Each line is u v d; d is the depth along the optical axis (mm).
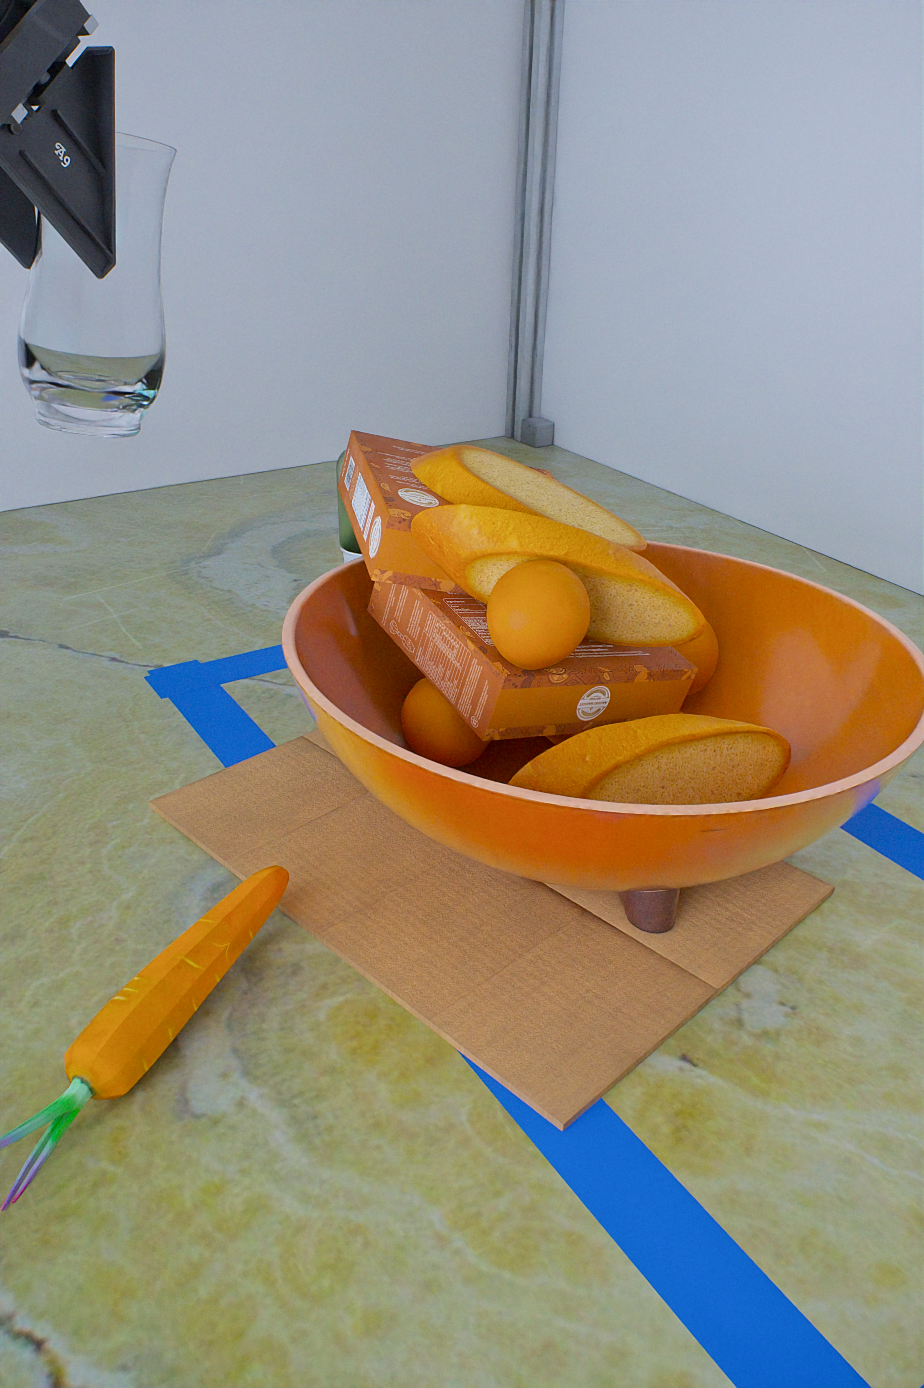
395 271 1129
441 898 529
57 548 936
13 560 909
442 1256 367
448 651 549
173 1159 398
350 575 621
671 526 1025
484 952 495
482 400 1254
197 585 872
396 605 588
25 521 994
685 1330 346
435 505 577
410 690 630
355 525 609
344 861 552
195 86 952
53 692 710
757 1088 435
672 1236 376
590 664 550
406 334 1167
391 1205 384
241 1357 335
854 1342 343
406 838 571
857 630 600
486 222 1162
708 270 1002
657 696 580
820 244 893
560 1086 428
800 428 957
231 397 1091
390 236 1110
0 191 550
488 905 525
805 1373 334
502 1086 433
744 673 650
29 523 989
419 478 605
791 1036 460
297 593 862
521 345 1221
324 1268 362
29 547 937
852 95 835
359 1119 417
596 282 1135
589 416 1197
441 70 1066
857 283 873
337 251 1086
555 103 1114
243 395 1096
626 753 500
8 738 657
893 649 567
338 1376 331
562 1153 405
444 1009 463
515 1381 331
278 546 952
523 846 440
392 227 1107
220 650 770
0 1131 407
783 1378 333
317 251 1075
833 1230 379
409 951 495
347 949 495
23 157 492
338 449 1180
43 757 640
